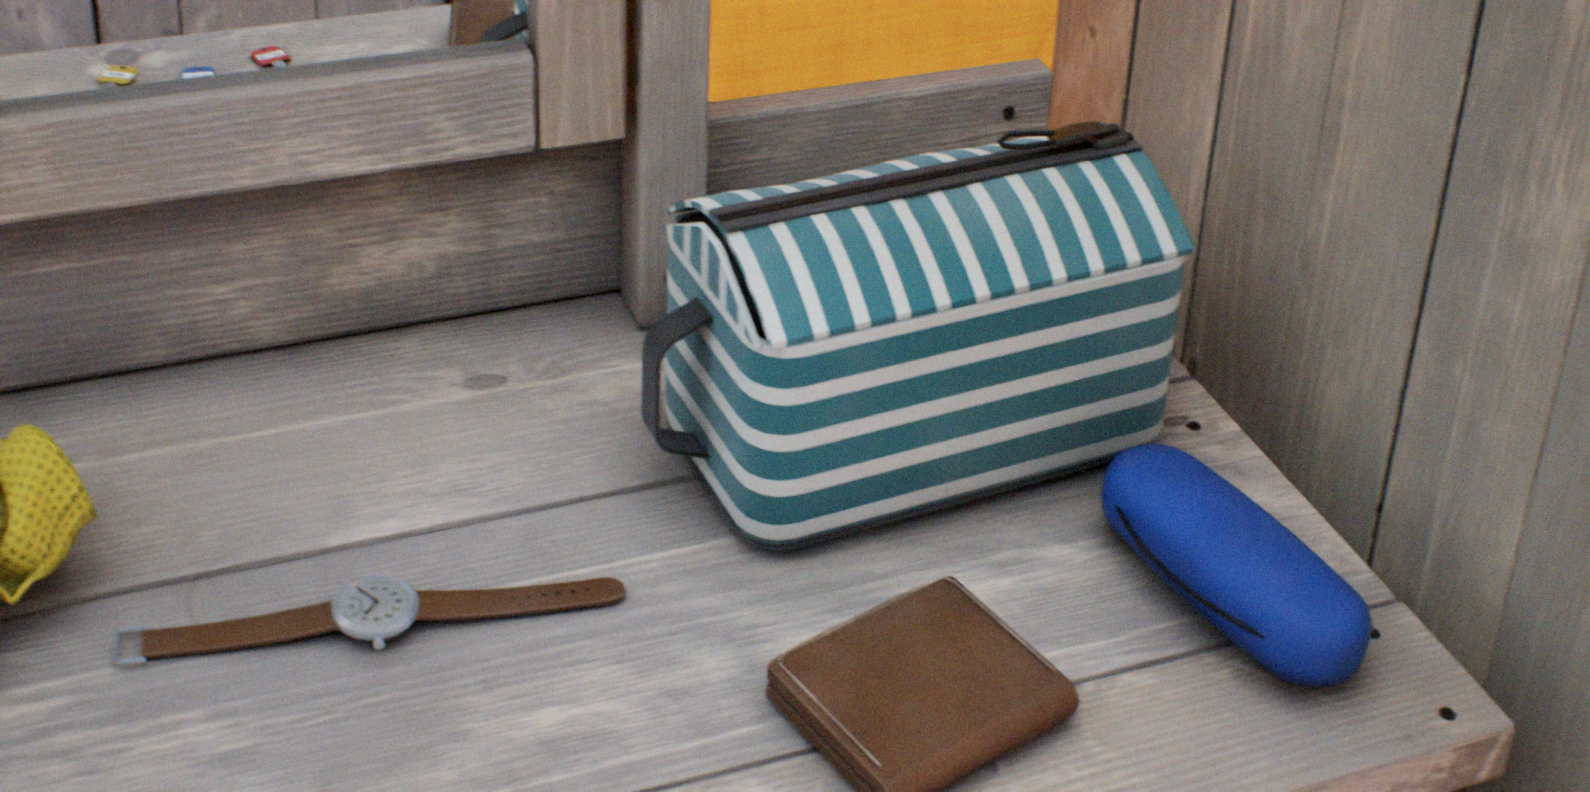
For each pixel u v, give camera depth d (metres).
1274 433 1.164
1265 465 1.085
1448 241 0.999
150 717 0.888
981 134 1.237
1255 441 1.184
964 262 0.985
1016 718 0.887
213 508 1.008
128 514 1.000
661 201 1.126
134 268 1.071
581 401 1.100
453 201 1.124
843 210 0.987
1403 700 0.938
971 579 0.994
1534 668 0.980
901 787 0.852
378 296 1.132
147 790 0.852
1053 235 1.005
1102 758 0.897
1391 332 1.051
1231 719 0.922
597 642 0.943
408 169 1.105
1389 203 1.039
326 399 1.089
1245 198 1.161
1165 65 1.222
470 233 1.136
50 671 0.908
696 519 1.022
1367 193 1.055
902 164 1.034
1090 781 0.885
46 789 0.850
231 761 0.869
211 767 0.865
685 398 1.033
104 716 0.887
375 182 1.101
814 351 0.945
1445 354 1.012
